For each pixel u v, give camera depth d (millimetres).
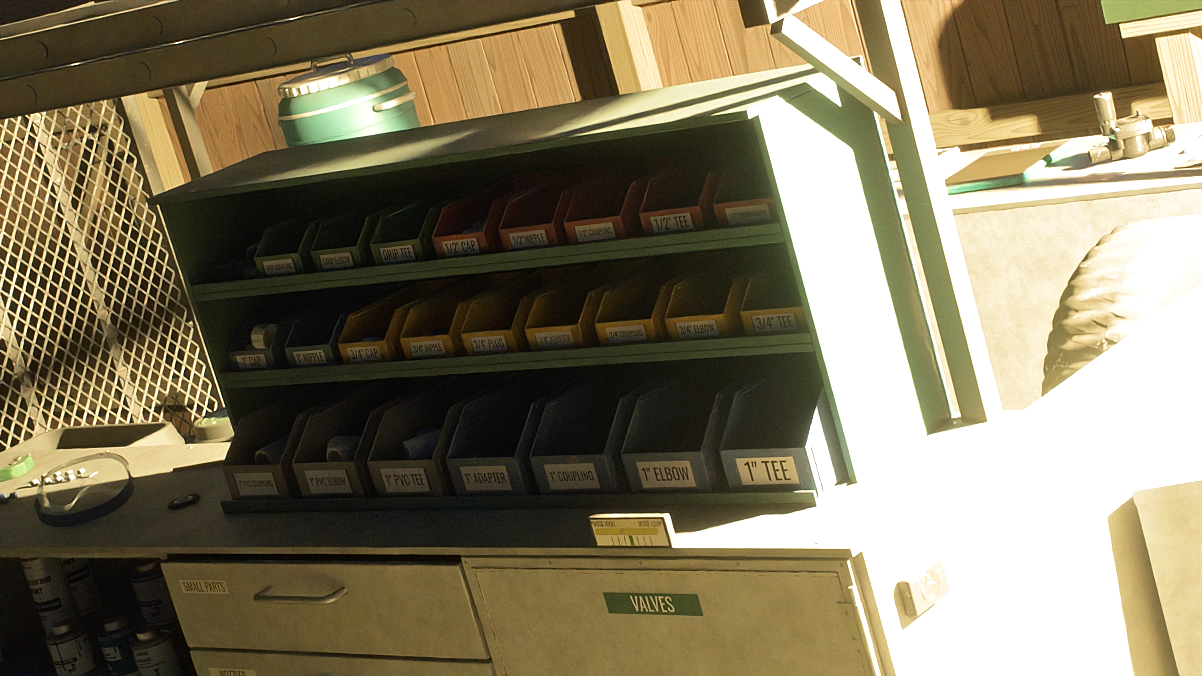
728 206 3145
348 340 3724
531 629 3322
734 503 3182
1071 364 3559
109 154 8493
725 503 3192
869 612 2953
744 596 3052
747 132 3346
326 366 3715
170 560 3801
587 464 3349
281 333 3835
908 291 3245
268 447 3834
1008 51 6192
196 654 3832
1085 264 3649
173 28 3927
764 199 3104
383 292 3893
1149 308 3536
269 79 7945
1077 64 6084
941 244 3189
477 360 3502
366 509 3653
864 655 2962
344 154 3677
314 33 3689
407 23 3557
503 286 3641
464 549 3345
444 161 3375
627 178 3428
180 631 4342
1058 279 4475
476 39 7314
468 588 3385
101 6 4583
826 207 3124
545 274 3659
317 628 3617
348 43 3651
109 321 5834
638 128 3136
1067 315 3601
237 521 3804
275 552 3610
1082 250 4423
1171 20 5462
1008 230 4506
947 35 6289
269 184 3619
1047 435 3234
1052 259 4469
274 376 3799
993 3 6172
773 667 3063
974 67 6270
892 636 2960
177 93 5850
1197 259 3622
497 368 3482
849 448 3132
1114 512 3344
